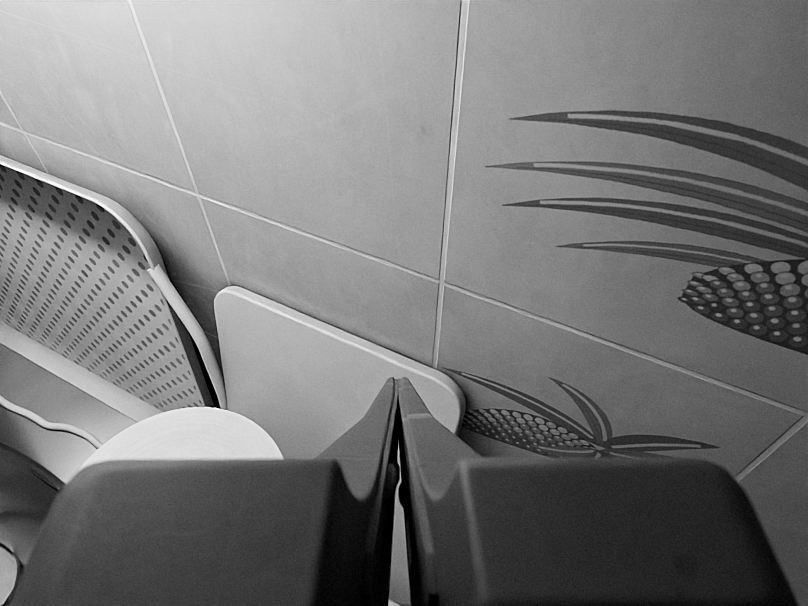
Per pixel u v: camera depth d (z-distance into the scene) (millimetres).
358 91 197
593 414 258
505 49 161
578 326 224
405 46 176
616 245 188
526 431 297
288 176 249
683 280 185
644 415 241
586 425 267
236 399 403
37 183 381
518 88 167
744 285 174
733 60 135
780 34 127
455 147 193
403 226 234
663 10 135
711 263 175
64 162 348
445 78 177
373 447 93
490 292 236
